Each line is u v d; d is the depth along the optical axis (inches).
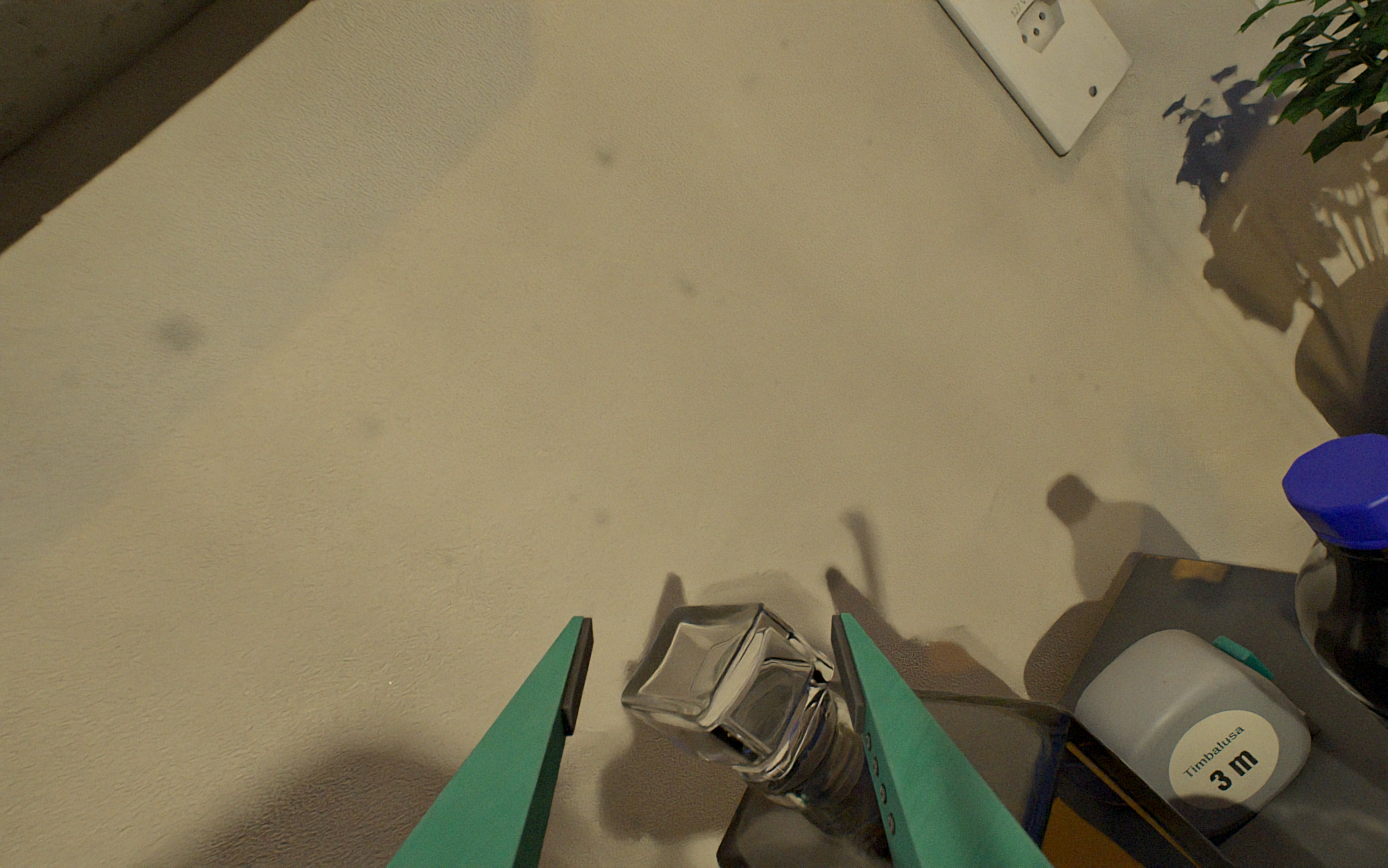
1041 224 15.85
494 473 11.56
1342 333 19.42
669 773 12.52
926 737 5.56
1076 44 15.84
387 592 10.96
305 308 10.65
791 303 13.58
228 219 10.33
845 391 13.97
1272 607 13.07
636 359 12.46
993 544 15.20
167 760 9.96
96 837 9.70
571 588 11.97
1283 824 10.92
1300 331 18.85
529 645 11.71
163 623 9.96
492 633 11.50
